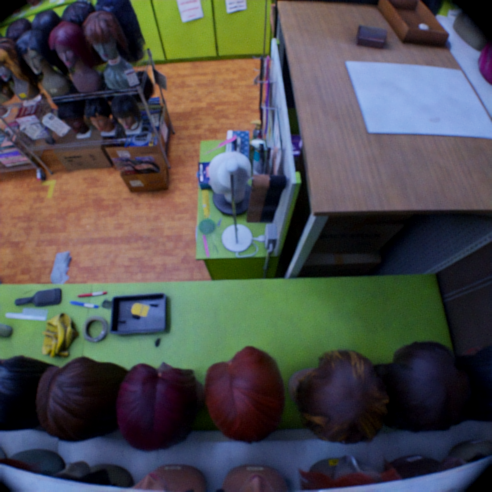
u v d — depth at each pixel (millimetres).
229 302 1195
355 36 1013
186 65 3179
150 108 2363
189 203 2451
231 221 1409
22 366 746
